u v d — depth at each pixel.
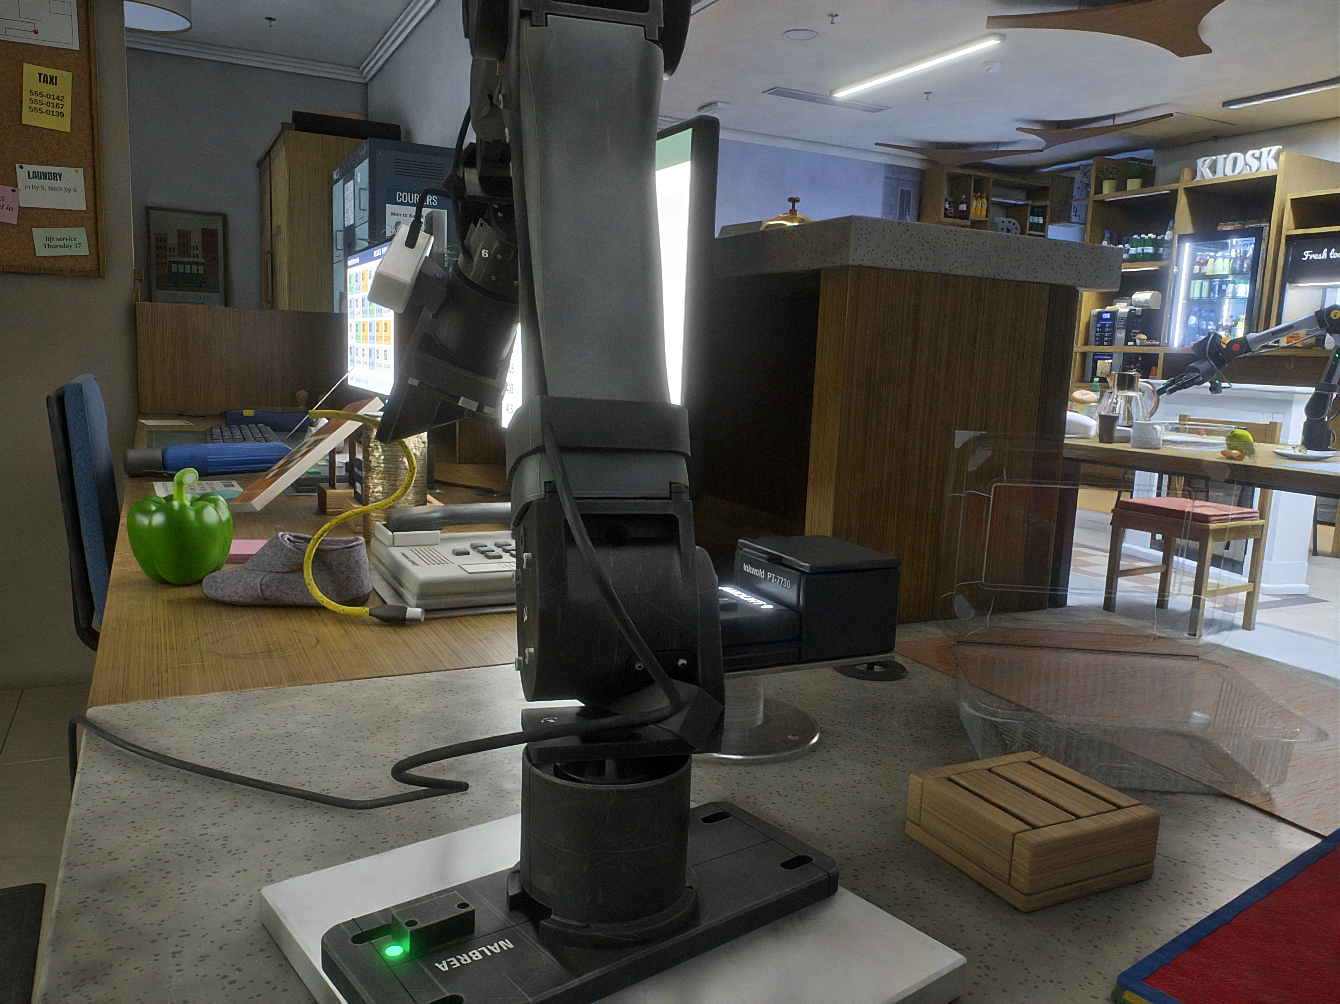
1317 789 0.565
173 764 0.528
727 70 7.010
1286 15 5.490
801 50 6.483
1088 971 0.387
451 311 0.720
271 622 0.812
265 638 0.768
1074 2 5.431
